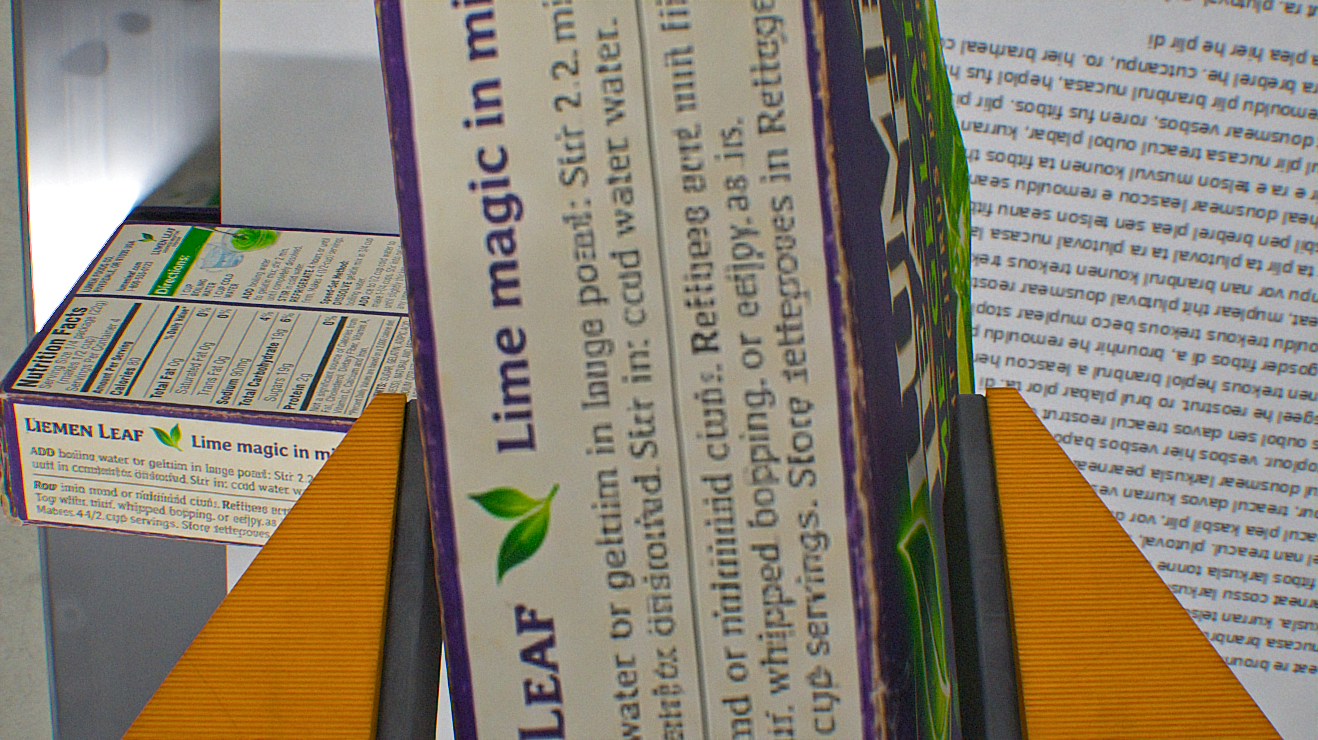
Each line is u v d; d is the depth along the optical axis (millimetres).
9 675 1632
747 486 138
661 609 140
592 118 137
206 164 469
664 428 139
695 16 135
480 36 137
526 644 142
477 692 143
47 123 468
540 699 143
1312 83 437
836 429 137
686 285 137
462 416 141
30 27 459
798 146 135
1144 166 448
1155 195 450
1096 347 465
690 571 140
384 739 135
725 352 137
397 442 148
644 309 138
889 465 142
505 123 138
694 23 135
